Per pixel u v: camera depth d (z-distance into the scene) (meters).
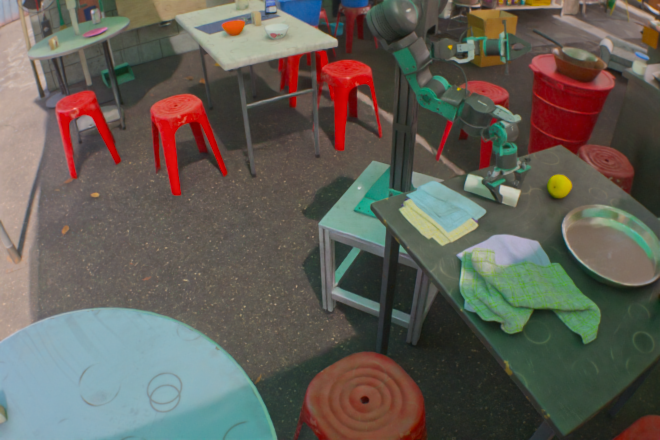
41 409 0.762
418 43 1.098
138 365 0.855
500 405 1.519
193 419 0.768
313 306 1.912
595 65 2.112
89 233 2.316
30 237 2.307
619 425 1.379
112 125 3.221
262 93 3.534
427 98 1.159
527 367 0.821
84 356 0.867
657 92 1.760
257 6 2.911
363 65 2.742
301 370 1.678
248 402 0.796
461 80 3.654
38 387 0.801
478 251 1.029
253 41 2.305
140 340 0.902
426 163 2.702
